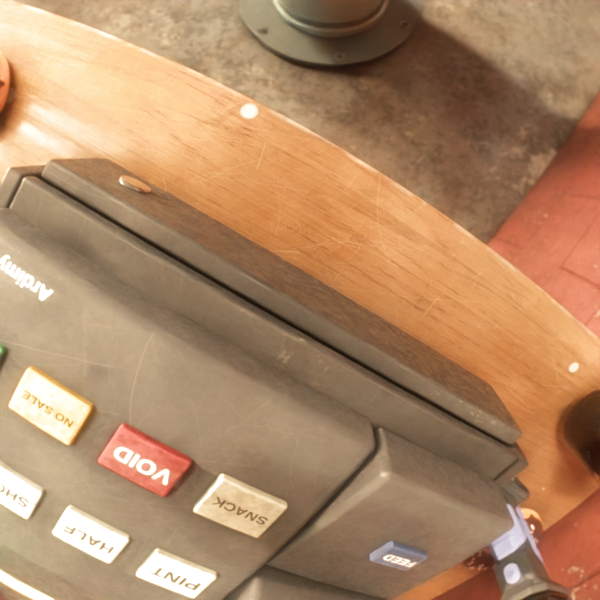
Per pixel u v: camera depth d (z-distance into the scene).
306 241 0.320
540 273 0.868
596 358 0.335
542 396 0.351
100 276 0.217
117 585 0.217
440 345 0.341
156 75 0.283
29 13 0.262
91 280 0.208
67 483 0.208
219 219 0.319
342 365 0.236
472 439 0.248
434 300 0.328
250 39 1.052
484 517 0.210
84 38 0.272
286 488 0.218
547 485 0.390
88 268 0.217
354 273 0.326
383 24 0.970
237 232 0.303
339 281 0.329
